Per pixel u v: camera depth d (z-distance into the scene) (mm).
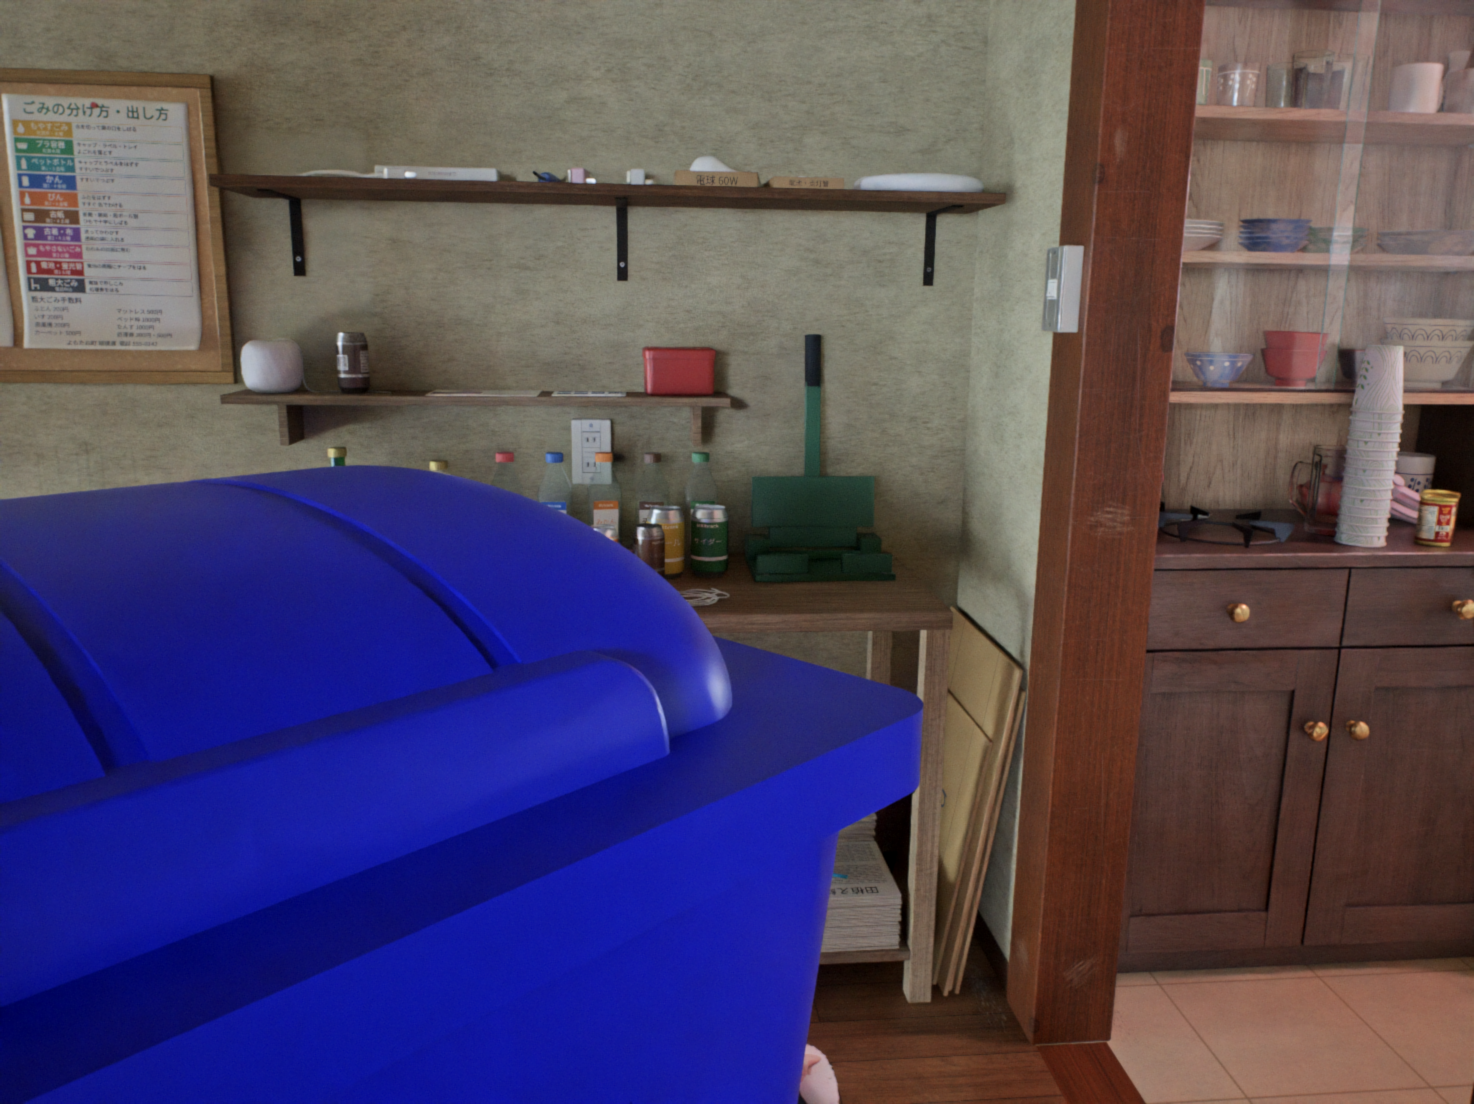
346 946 366
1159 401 1660
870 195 1898
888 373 2186
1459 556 1917
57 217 1970
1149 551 1707
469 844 435
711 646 587
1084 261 1625
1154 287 1623
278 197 1992
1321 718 1962
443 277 2068
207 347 2041
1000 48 2006
